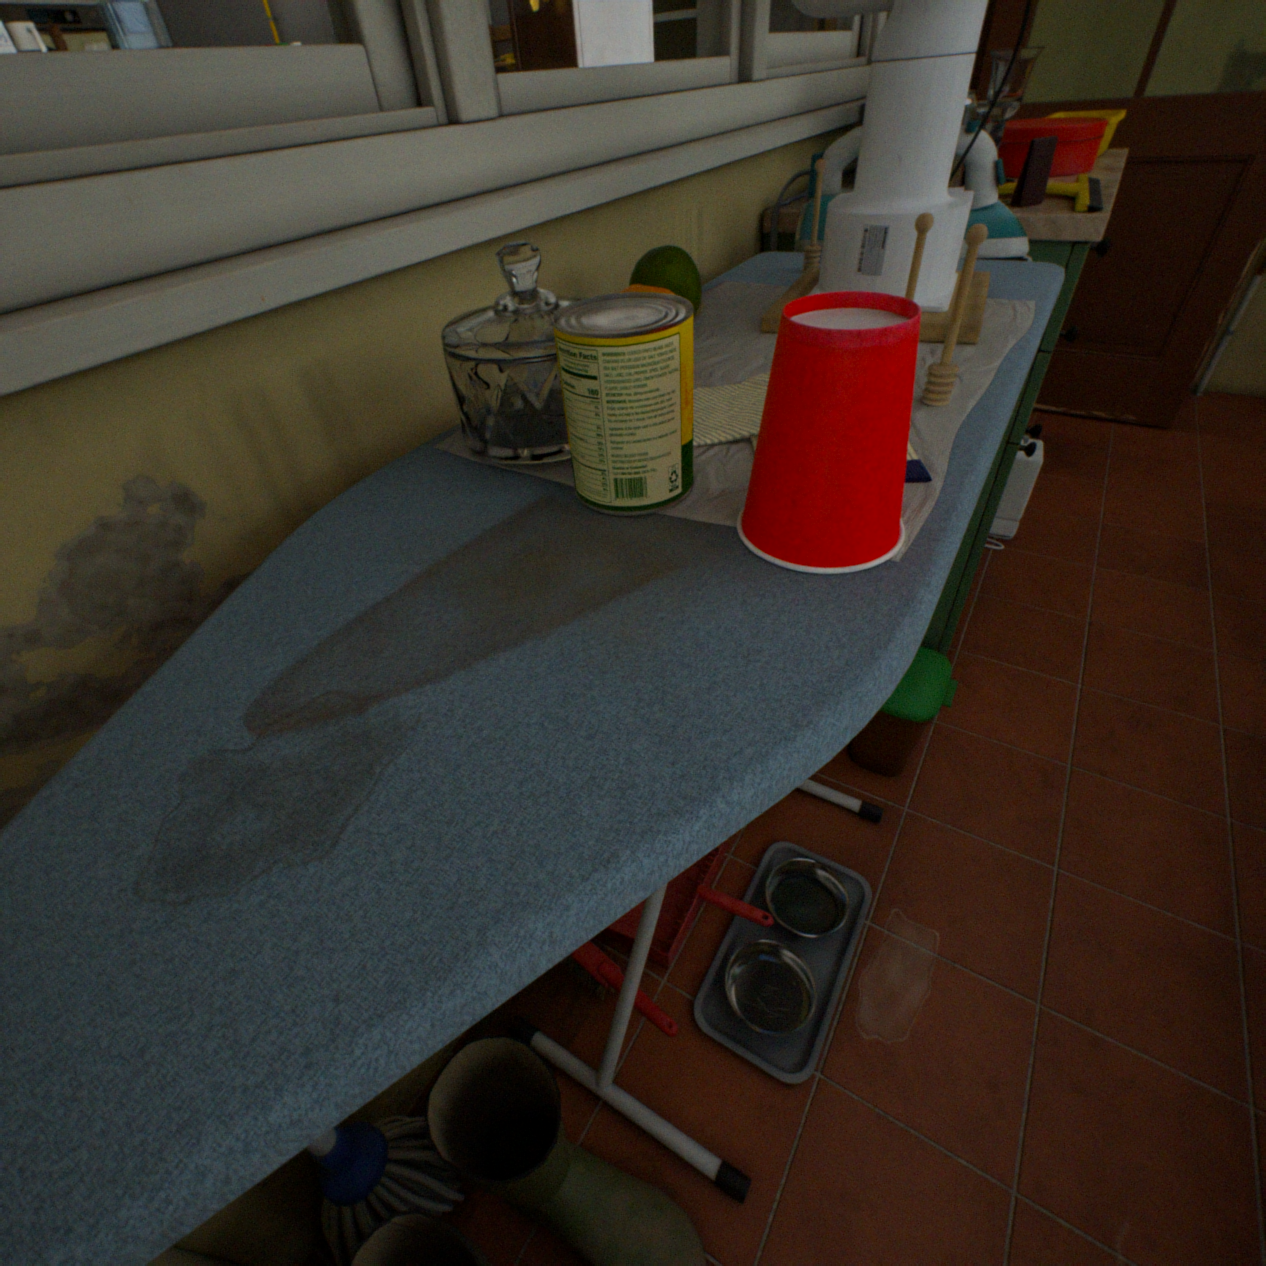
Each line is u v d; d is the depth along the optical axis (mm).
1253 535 1783
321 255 427
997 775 1261
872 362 271
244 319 422
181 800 249
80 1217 156
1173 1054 900
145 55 383
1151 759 1264
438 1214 800
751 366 558
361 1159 669
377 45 495
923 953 1024
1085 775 1247
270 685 295
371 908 210
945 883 1107
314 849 228
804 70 1076
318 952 200
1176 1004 946
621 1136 875
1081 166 1055
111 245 369
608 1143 871
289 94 453
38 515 361
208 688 296
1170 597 1616
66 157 352
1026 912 1060
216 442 430
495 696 279
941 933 1045
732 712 262
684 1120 884
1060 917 1050
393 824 234
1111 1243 765
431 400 573
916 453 416
